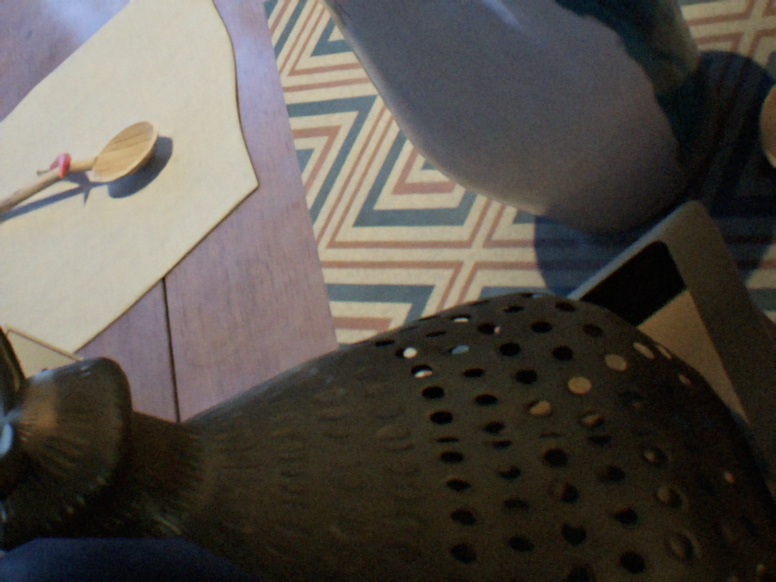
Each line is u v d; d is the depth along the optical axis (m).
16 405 0.287
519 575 0.275
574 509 0.285
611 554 0.278
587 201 0.706
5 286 1.118
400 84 0.688
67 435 0.278
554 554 0.277
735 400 0.344
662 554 0.278
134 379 0.943
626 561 0.338
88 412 0.281
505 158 0.685
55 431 0.279
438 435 0.298
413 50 0.673
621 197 0.707
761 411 0.324
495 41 0.665
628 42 0.675
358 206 0.889
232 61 1.083
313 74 1.001
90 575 0.066
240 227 0.962
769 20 0.748
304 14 1.052
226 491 0.288
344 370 0.315
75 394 0.285
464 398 0.307
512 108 0.673
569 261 0.748
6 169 1.226
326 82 0.986
